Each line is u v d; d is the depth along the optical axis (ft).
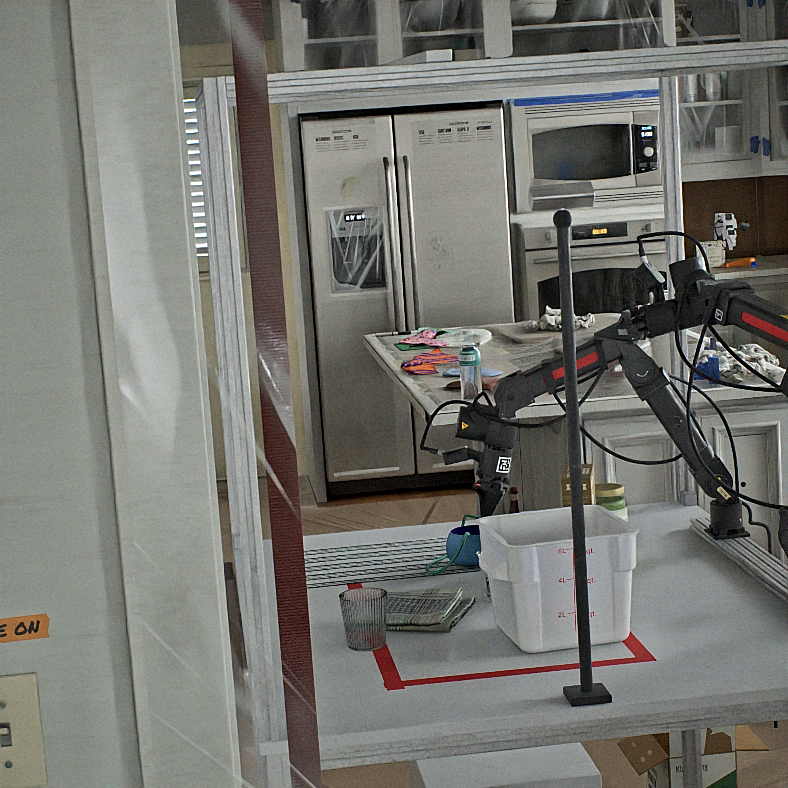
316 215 25.570
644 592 10.120
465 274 25.957
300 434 28.520
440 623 9.622
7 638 5.484
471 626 9.690
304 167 25.515
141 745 5.528
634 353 10.732
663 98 11.800
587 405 16.284
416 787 10.936
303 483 27.953
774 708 8.446
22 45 5.223
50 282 5.337
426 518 24.988
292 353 28.308
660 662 8.857
